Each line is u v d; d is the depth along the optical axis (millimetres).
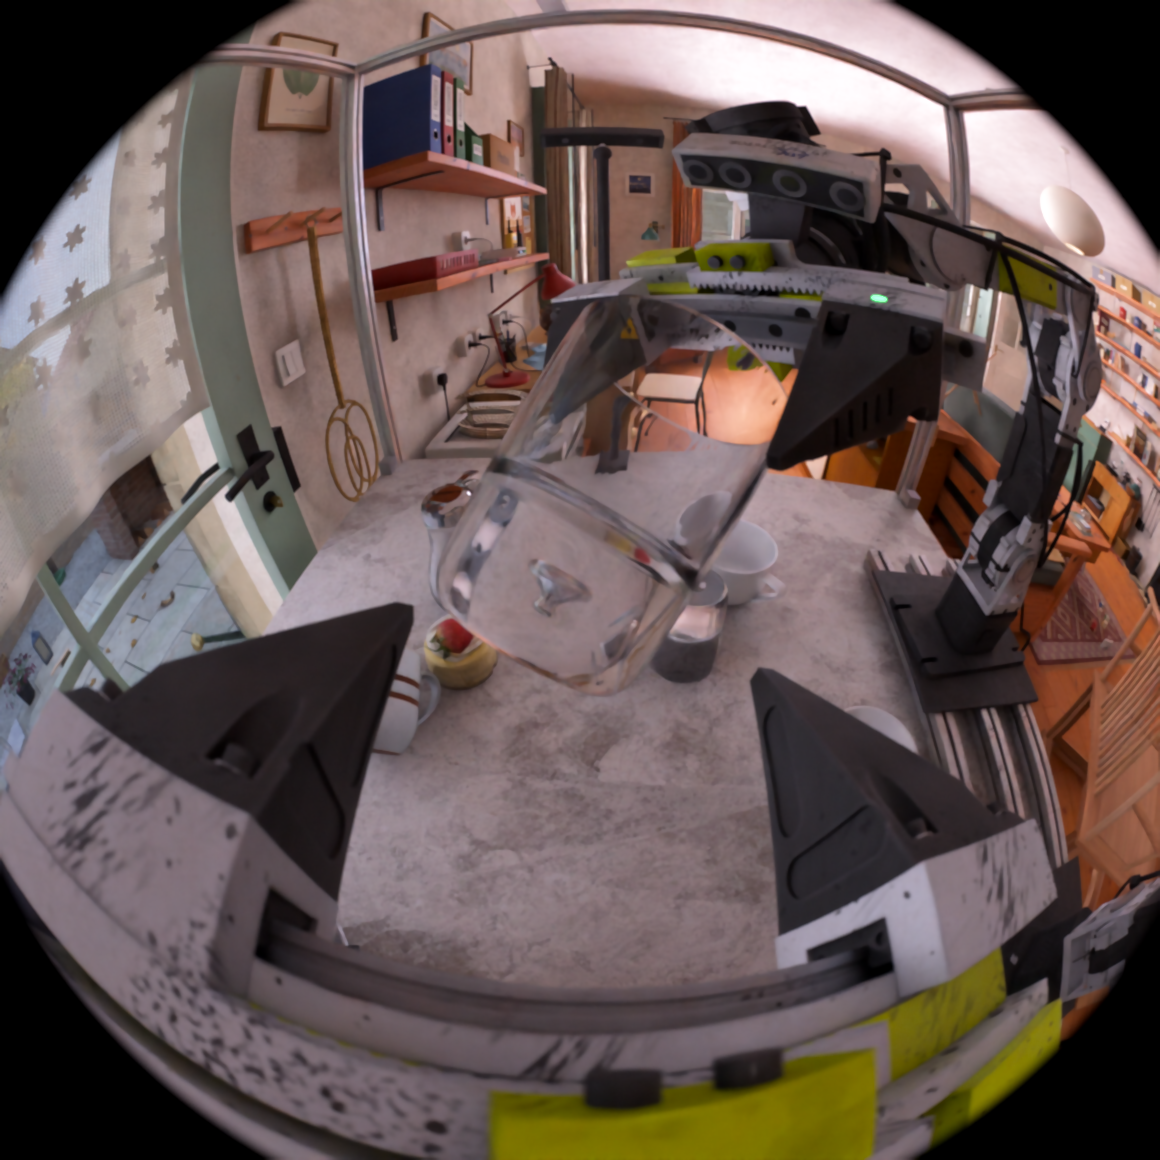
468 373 1643
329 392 851
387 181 701
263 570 862
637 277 191
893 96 981
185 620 1734
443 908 304
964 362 103
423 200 975
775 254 138
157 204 178
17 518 144
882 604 543
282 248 547
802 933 58
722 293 159
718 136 123
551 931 295
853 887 52
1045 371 216
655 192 3329
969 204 321
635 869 335
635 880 328
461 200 1207
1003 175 1156
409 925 288
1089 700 860
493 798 385
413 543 660
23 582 158
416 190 917
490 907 308
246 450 571
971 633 401
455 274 897
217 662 52
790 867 70
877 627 521
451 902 309
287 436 743
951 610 439
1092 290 91
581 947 284
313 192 546
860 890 50
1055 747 1057
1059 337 177
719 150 120
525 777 401
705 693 466
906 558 622
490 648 482
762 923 288
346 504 996
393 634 81
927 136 1354
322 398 831
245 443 565
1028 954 139
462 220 1268
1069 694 1250
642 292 176
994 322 3240
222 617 1754
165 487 716
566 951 281
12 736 752
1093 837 464
